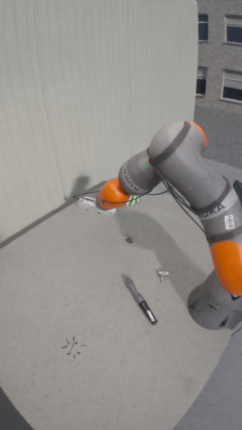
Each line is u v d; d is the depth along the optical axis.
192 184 0.461
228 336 0.630
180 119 3.260
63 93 1.408
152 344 0.649
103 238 1.143
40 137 1.422
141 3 1.478
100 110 1.794
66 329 0.707
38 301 0.811
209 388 0.954
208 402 0.862
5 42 0.864
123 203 0.798
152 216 1.288
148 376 0.546
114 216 1.305
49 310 0.776
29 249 1.081
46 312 0.767
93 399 0.477
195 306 0.738
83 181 2.000
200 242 1.075
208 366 0.546
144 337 0.676
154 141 0.467
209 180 0.453
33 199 1.591
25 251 1.067
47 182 1.647
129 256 1.026
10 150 1.265
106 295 0.843
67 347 0.643
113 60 1.630
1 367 0.534
